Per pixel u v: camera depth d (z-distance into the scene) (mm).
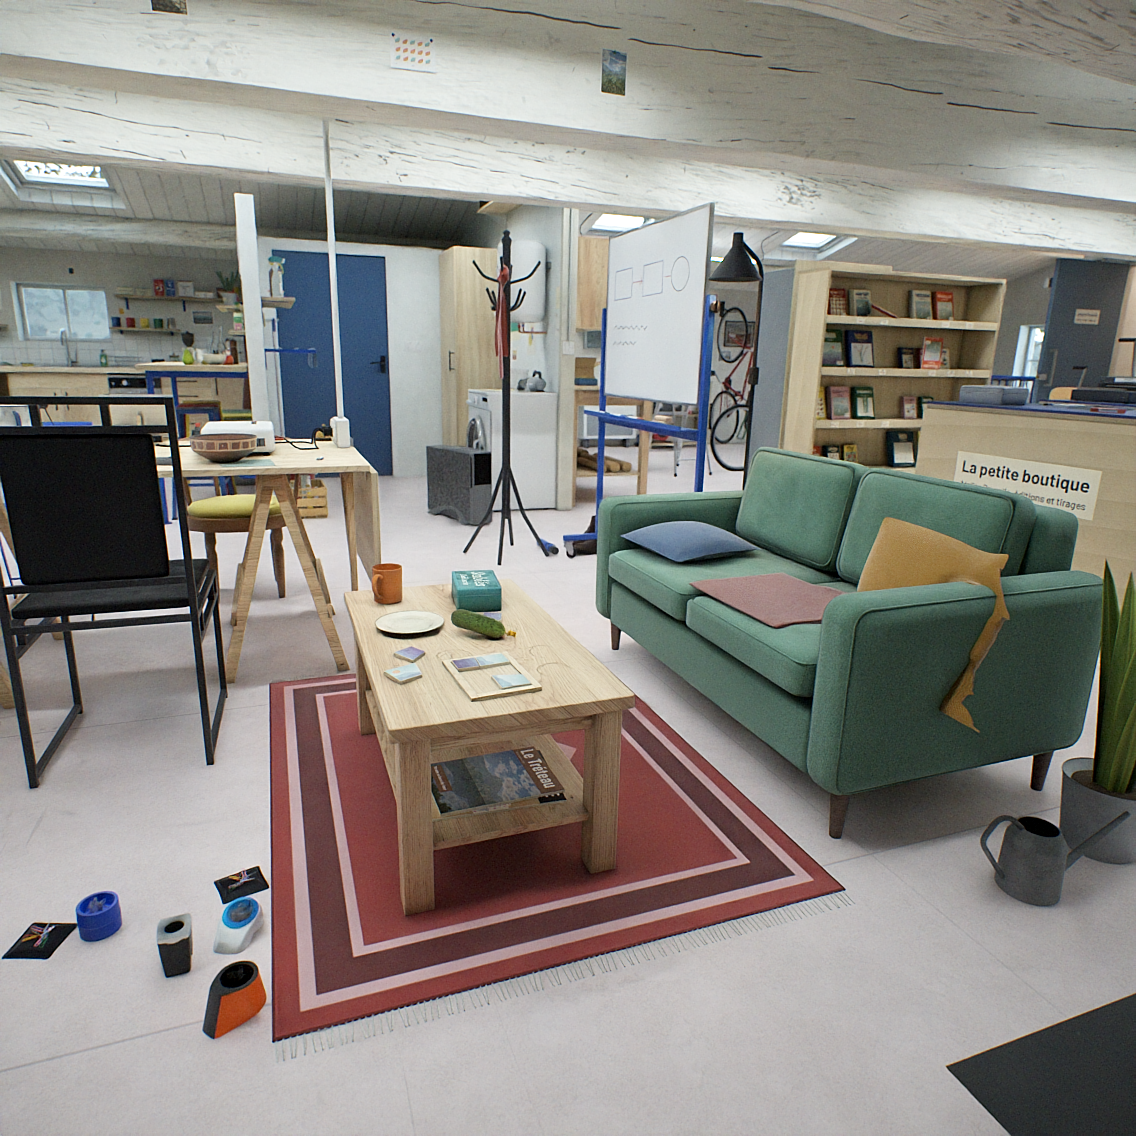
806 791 2024
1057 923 1561
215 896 1586
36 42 2201
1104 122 3591
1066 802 1801
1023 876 1609
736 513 2957
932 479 2140
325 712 2400
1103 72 2219
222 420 5851
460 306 6352
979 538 1952
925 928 1539
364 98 2521
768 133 3030
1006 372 10614
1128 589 1675
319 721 2340
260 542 2528
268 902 1572
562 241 5226
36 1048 1233
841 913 1576
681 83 2861
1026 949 1489
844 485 2431
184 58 2329
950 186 3495
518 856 1726
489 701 1529
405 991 1353
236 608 2595
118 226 6838
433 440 7169
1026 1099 1180
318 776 2036
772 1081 1204
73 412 7343
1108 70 2206
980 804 1981
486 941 1473
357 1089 1176
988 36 2008
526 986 1372
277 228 7306
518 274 5356
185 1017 1297
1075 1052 1263
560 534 4927
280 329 6515
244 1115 1132
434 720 1444
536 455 5580
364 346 6782
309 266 6475
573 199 3845
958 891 1650
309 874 1652
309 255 6454
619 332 3919
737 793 1998
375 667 1683
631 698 1571
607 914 1552
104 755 2128
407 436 7077
